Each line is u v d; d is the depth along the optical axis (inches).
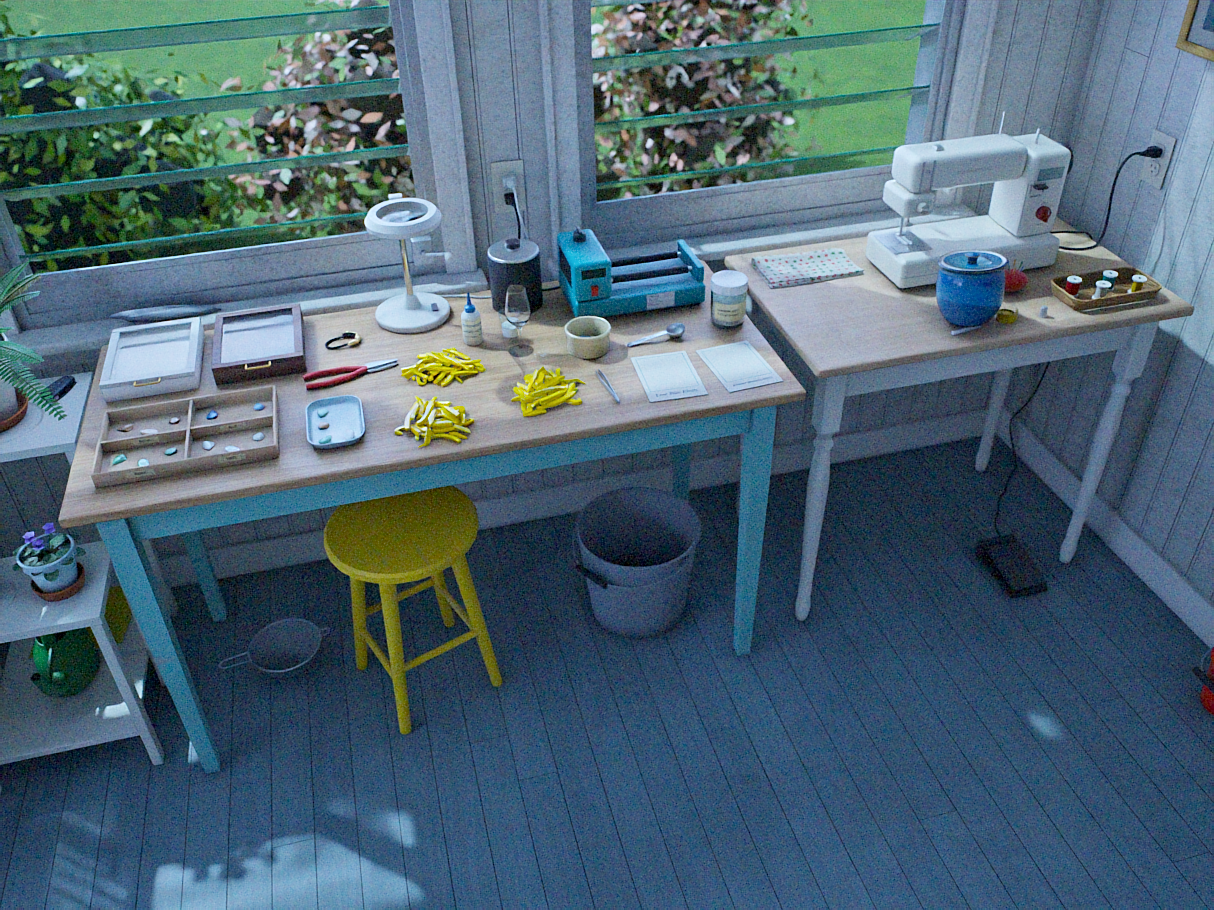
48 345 82.54
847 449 115.39
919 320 83.03
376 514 82.87
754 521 83.74
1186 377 90.80
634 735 86.62
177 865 77.97
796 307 85.25
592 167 89.67
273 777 84.12
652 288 84.35
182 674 77.53
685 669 92.30
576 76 84.38
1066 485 108.87
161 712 89.82
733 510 109.92
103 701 85.12
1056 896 74.30
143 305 86.05
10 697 85.71
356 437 70.73
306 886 76.34
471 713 88.90
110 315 83.86
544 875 76.58
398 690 84.66
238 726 88.39
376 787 83.11
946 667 91.75
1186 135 86.17
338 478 68.97
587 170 89.29
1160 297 85.12
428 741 86.64
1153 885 74.79
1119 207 95.16
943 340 80.43
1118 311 83.42
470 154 85.75
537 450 74.53
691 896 74.97
